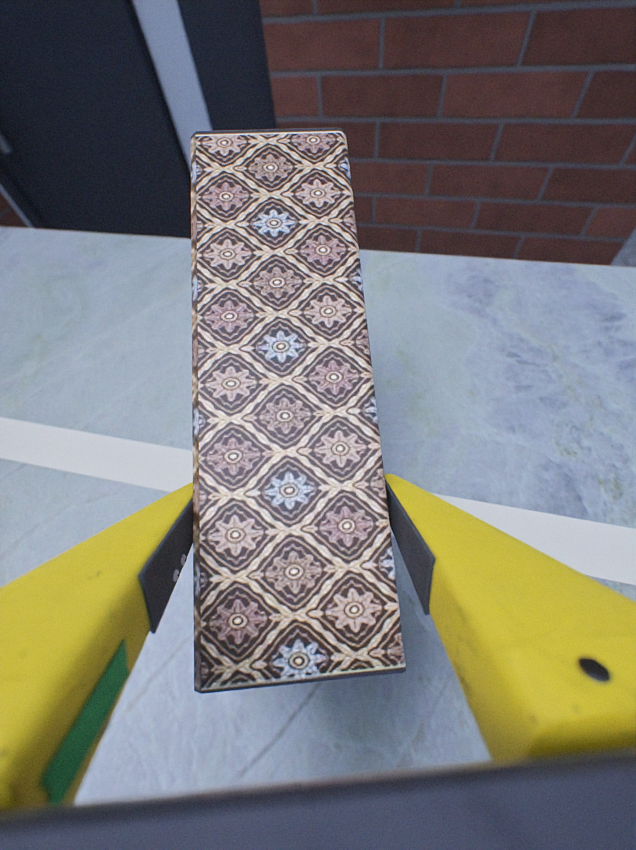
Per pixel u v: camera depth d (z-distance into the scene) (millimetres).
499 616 66
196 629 110
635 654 57
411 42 544
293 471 119
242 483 118
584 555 188
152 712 164
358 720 158
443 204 722
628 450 220
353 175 717
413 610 180
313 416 123
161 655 176
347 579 113
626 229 682
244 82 735
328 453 121
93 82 800
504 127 600
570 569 79
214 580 112
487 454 225
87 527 216
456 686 162
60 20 723
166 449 243
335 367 127
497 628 63
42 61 790
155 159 911
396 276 331
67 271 373
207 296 131
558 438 228
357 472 120
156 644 179
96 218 1107
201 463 119
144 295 341
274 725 159
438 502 114
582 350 267
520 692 54
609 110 554
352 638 110
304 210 139
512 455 223
